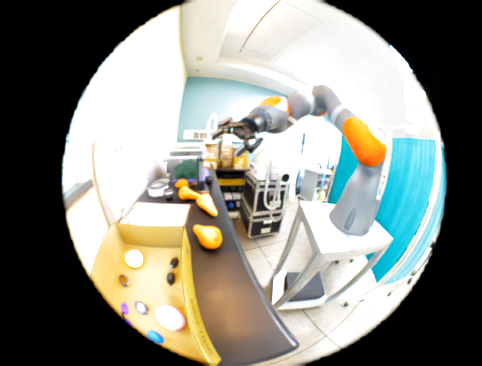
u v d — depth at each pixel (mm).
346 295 500
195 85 1474
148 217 325
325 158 3199
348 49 470
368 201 313
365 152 284
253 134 338
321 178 2410
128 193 378
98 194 179
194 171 789
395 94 568
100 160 163
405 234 251
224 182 1838
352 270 787
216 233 280
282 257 727
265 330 82
